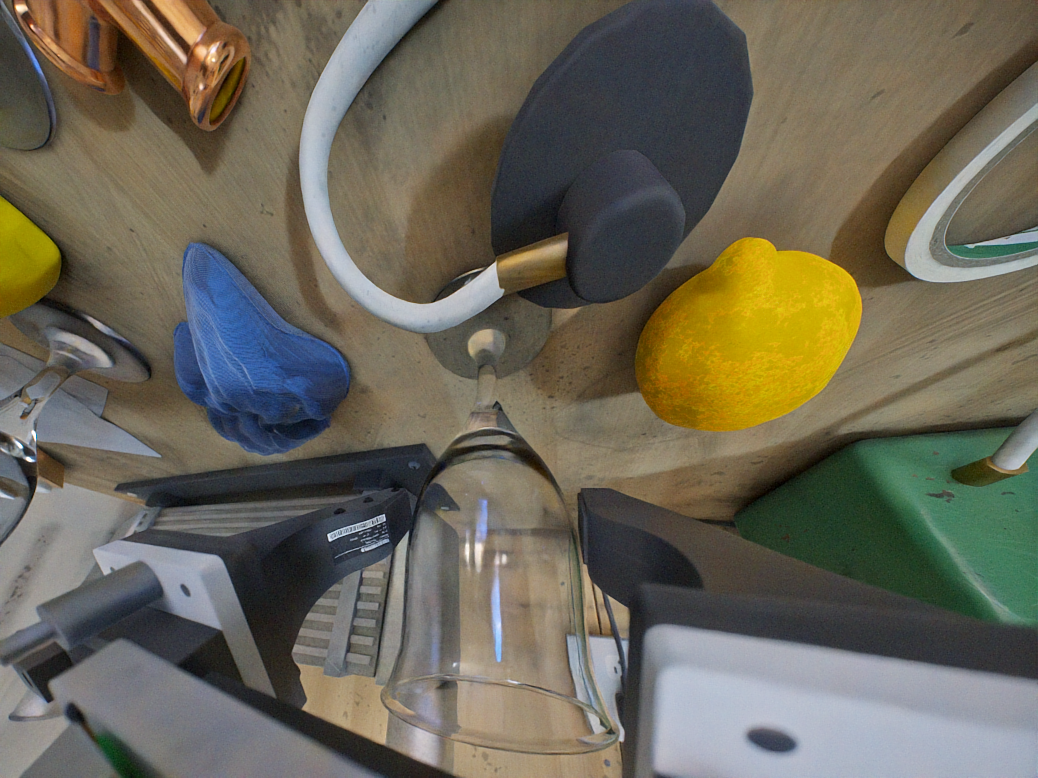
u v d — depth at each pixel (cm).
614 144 7.7
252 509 40.3
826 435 24.3
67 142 11.9
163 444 36.0
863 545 22.8
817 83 9.2
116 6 7.5
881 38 8.4
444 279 15.5
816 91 9.3
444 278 15.5
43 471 40.4
